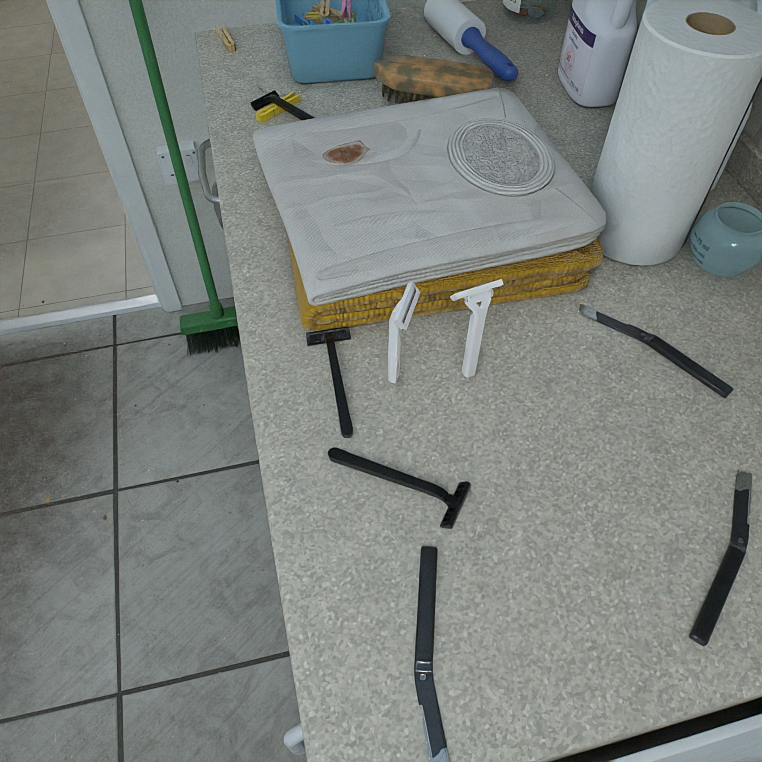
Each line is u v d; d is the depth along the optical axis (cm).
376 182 67.6
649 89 56.3
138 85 137.1
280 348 63.1
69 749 121.9
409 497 53.8
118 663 131.4
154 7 126.0
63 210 214.5
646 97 57.0
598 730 43.5
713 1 57.2
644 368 61.7
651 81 55.8
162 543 146.4
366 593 49.1
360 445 56.7
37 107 251.5
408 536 51.8
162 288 180.3
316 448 56.5
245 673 130.3
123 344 180.9
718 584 48.6
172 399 169.7
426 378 61.0
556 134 84.3
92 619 136.4
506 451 56.4
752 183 76.1
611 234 68.2
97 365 176.3
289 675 130.2
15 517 149.7
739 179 78.1
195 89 140.7
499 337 63.9
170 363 176.7
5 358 177.4
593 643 46.9
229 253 71.0
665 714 44.1
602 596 48.9
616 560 50.6
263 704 126.9
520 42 98.7
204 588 140.4
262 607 138.1
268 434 57.4
